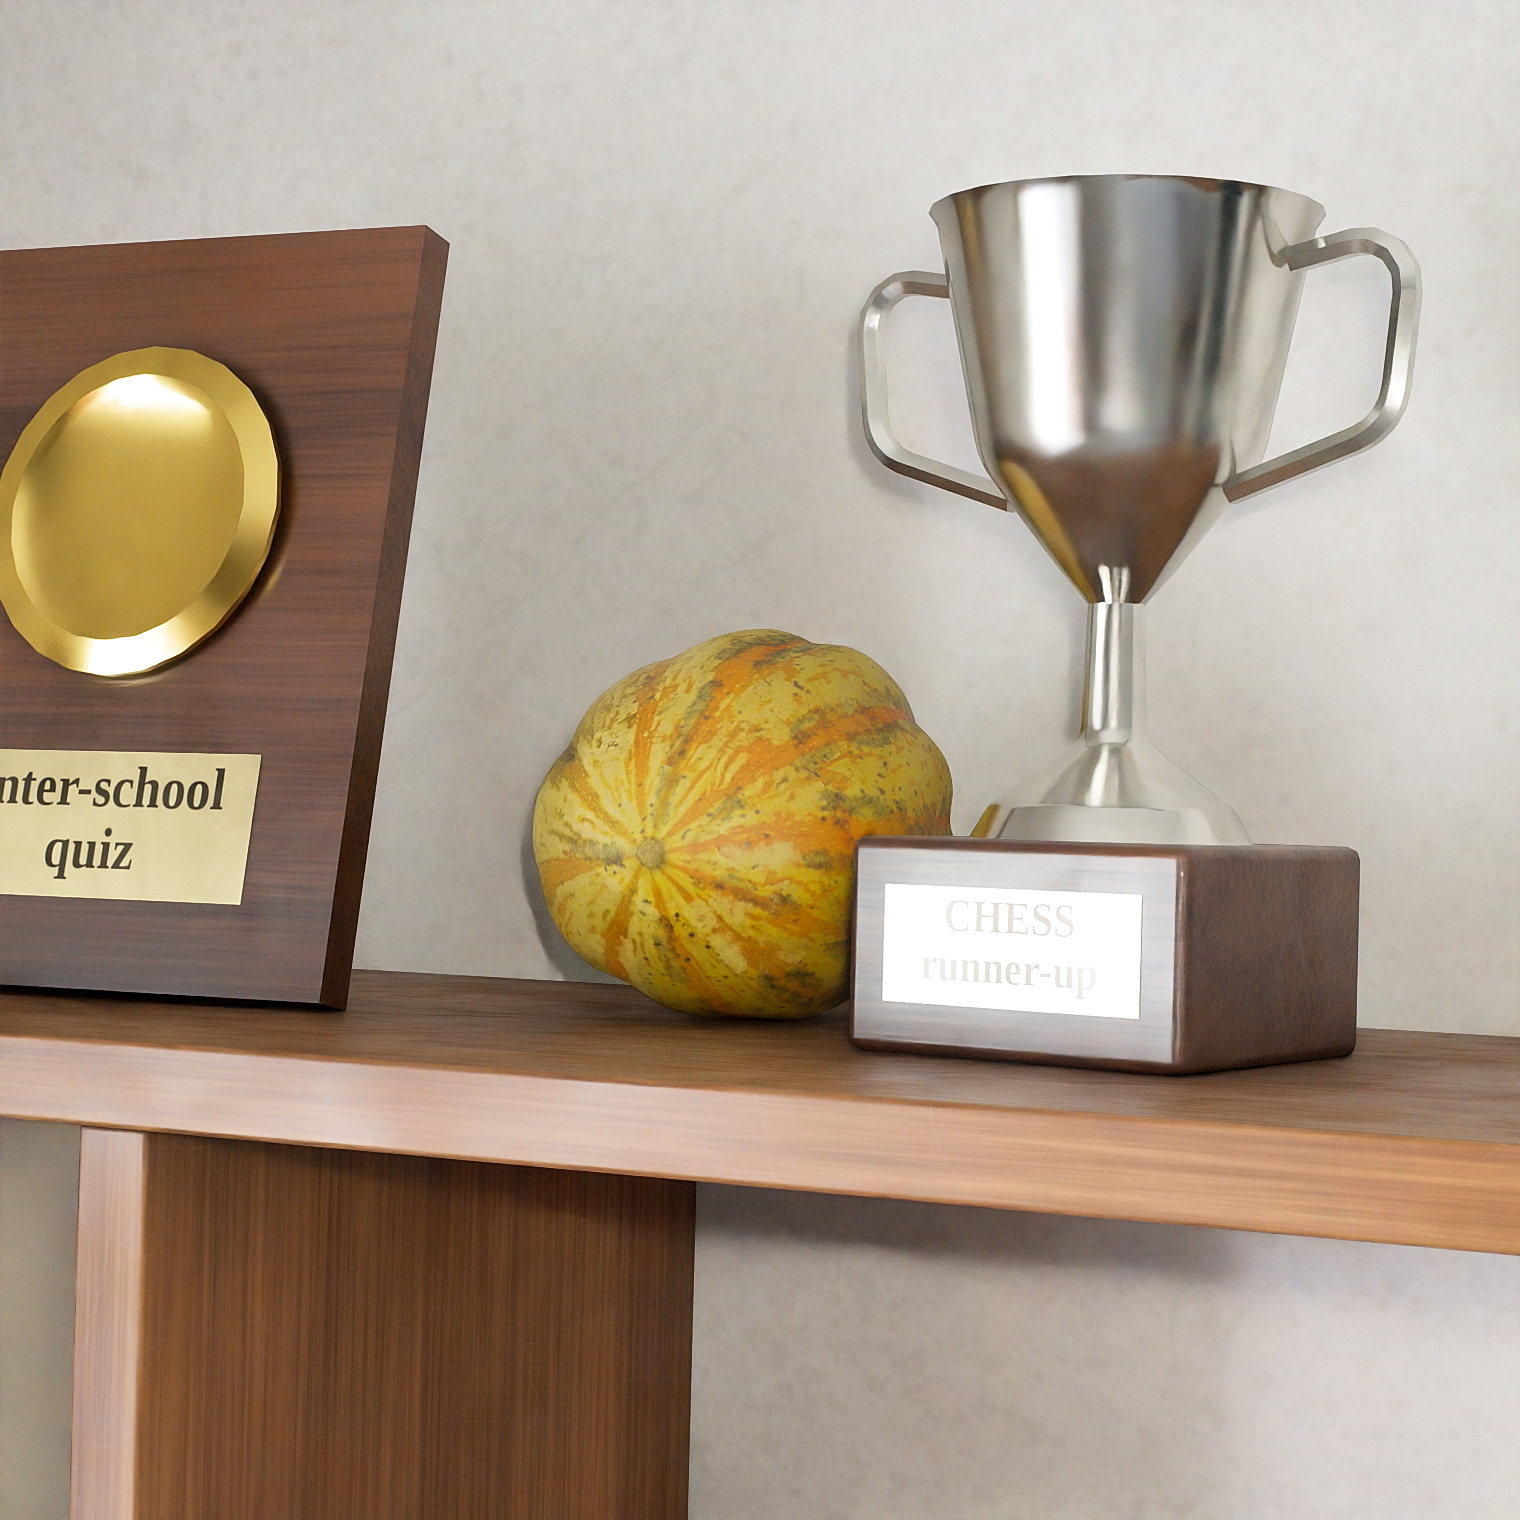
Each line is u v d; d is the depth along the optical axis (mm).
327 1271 678
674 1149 560
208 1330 640
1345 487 757
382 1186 696
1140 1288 776
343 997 714
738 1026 699
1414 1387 744
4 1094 631
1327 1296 754
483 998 771
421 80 884
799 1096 549
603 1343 787
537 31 866
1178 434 622
